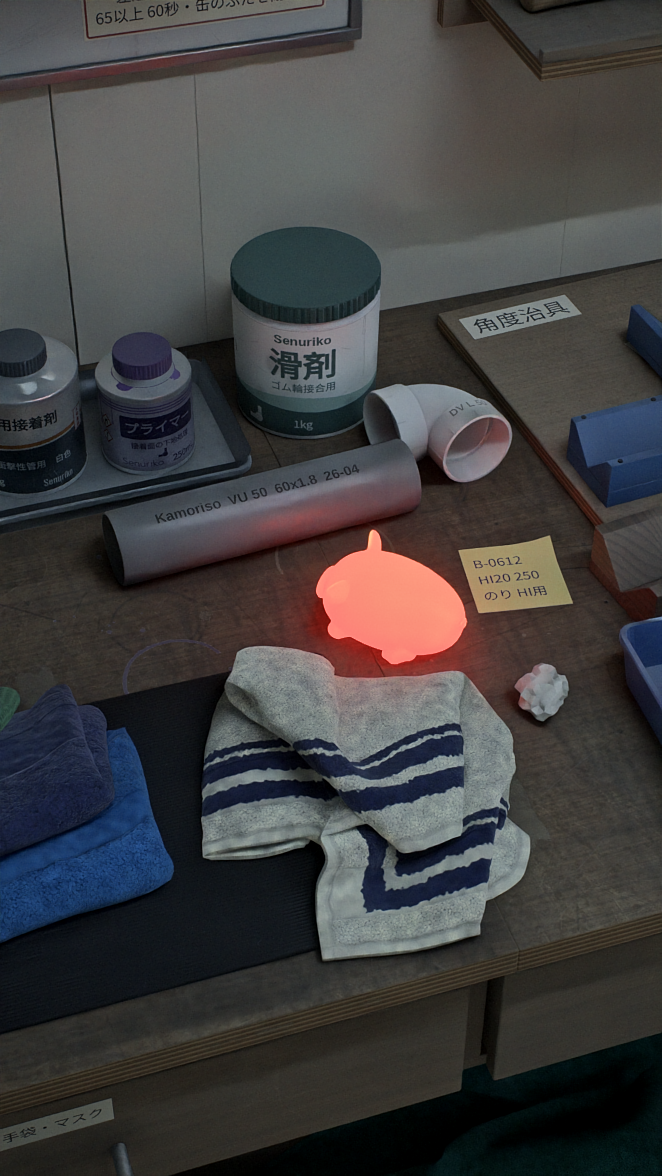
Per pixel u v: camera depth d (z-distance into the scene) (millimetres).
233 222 1638
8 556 1492
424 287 1751
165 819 1286
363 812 1241
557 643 1422
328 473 1479
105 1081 1159
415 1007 1238
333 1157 1820
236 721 1324
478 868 1226
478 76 1621
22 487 1531
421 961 1205
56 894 1204
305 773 1291
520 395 1629
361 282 1539
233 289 1550
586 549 1502
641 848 1275
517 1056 1321
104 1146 1228
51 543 1504
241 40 1517
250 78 1553
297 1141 1837
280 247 1578
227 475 1541
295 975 1196
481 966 1210
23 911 1199
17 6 1439
